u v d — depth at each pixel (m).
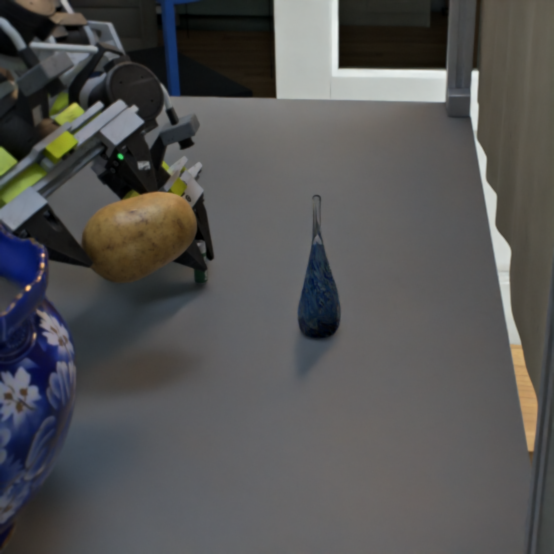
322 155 1.523
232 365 1.013
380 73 2.386
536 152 0.959
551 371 0.520
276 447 0.897
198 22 5.605
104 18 4.775
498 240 2.559
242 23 5.599
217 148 1.546
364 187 1.416
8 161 0.883
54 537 0.795
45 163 0.903
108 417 0.935
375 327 1.080
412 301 1.131
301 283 1.166
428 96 2.401
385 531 0.803
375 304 1.124
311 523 0.811
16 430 0.674
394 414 0.942
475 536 0.799
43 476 0.730
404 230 1.293
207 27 5.615
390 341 1.056
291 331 1.072
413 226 1.304
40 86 0.872
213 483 0.853
